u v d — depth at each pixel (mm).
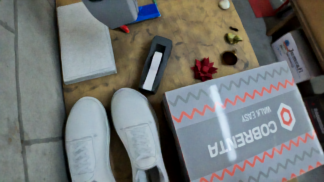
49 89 398
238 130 360
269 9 1712
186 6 578
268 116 375
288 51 1423
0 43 254
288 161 355
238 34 575
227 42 561
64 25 494
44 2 456
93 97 475
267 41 1615
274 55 1585
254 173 342
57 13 502
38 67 364
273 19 1695
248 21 1645
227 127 359
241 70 543
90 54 481
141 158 350
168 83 507
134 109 402
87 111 394
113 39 522
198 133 350
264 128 367
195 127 353
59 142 386
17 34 304
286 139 367
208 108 365
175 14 566
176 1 579
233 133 357
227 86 381
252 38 1601
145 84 433
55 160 346
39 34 396
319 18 1111
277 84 397
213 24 572
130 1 311
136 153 354
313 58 1321
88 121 384
